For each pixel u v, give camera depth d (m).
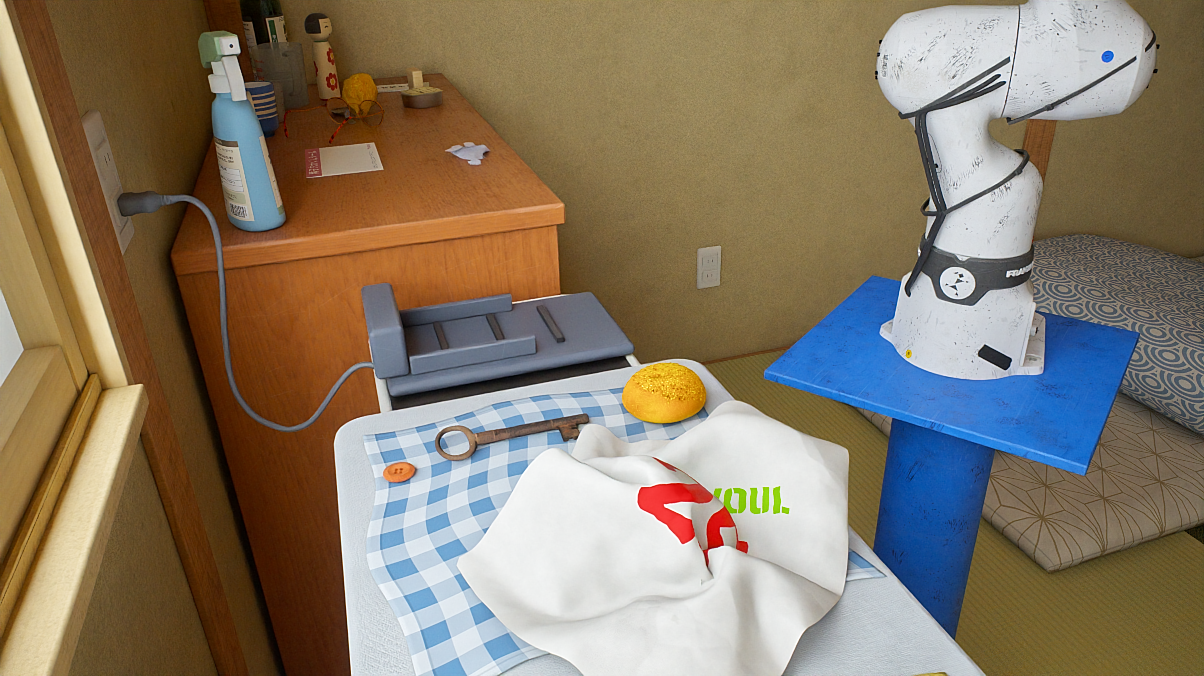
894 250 2.548
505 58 1.963
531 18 1.943
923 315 0.976
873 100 2.310
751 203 2.328
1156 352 1.968
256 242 0.953
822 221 2.425
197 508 0.873
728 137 2.222
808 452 0.613
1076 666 1.483
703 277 2.370
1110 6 0.789
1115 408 2.074
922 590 1.112
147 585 0.693
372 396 1.082
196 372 1.030
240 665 0.948
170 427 0.820
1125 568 1.693
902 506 1.080
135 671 0.629
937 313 0.959
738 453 0.630
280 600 1.169
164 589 0.739
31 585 0.491
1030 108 0.846
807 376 0.976
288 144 1.355
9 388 0.582
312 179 1.172
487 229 1.027
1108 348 1.014
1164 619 1.572
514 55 1.966
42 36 0.638
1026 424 0.875
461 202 1.059
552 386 0.815
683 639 0.482
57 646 0.450
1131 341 1.027
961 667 0.505
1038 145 2.534
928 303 0.967
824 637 0.528
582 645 0.485
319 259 0.988
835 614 0.545
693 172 2.234
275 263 0.974
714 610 0.494
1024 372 0.963
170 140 1.119
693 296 2.396
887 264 2.563
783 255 2.432
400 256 1.016
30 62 0.599
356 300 1.022
